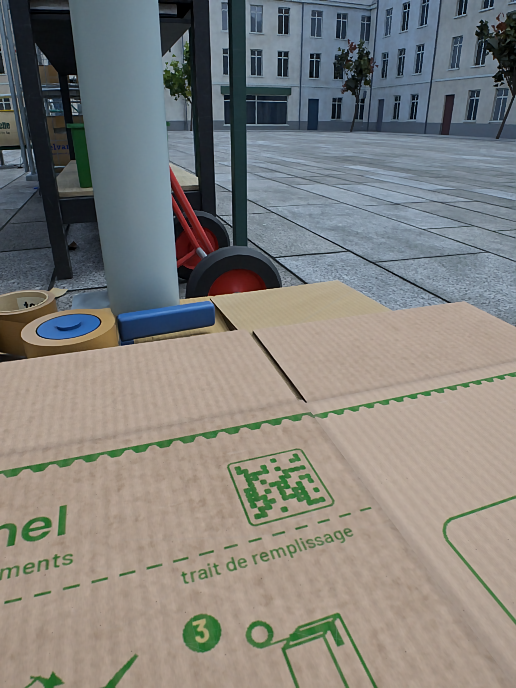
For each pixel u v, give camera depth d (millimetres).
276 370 398
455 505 250
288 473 275
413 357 412
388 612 194
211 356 413
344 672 171
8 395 352
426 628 187
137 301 617
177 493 259
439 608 195
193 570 214
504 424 319
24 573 210
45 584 205
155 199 571
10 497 254
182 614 193
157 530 235
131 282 604
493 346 432
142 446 297
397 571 213
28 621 188
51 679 167
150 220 577
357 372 387
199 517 243
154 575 211
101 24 469
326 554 222
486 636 183
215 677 170
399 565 216
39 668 170
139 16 479
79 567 214
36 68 1064
